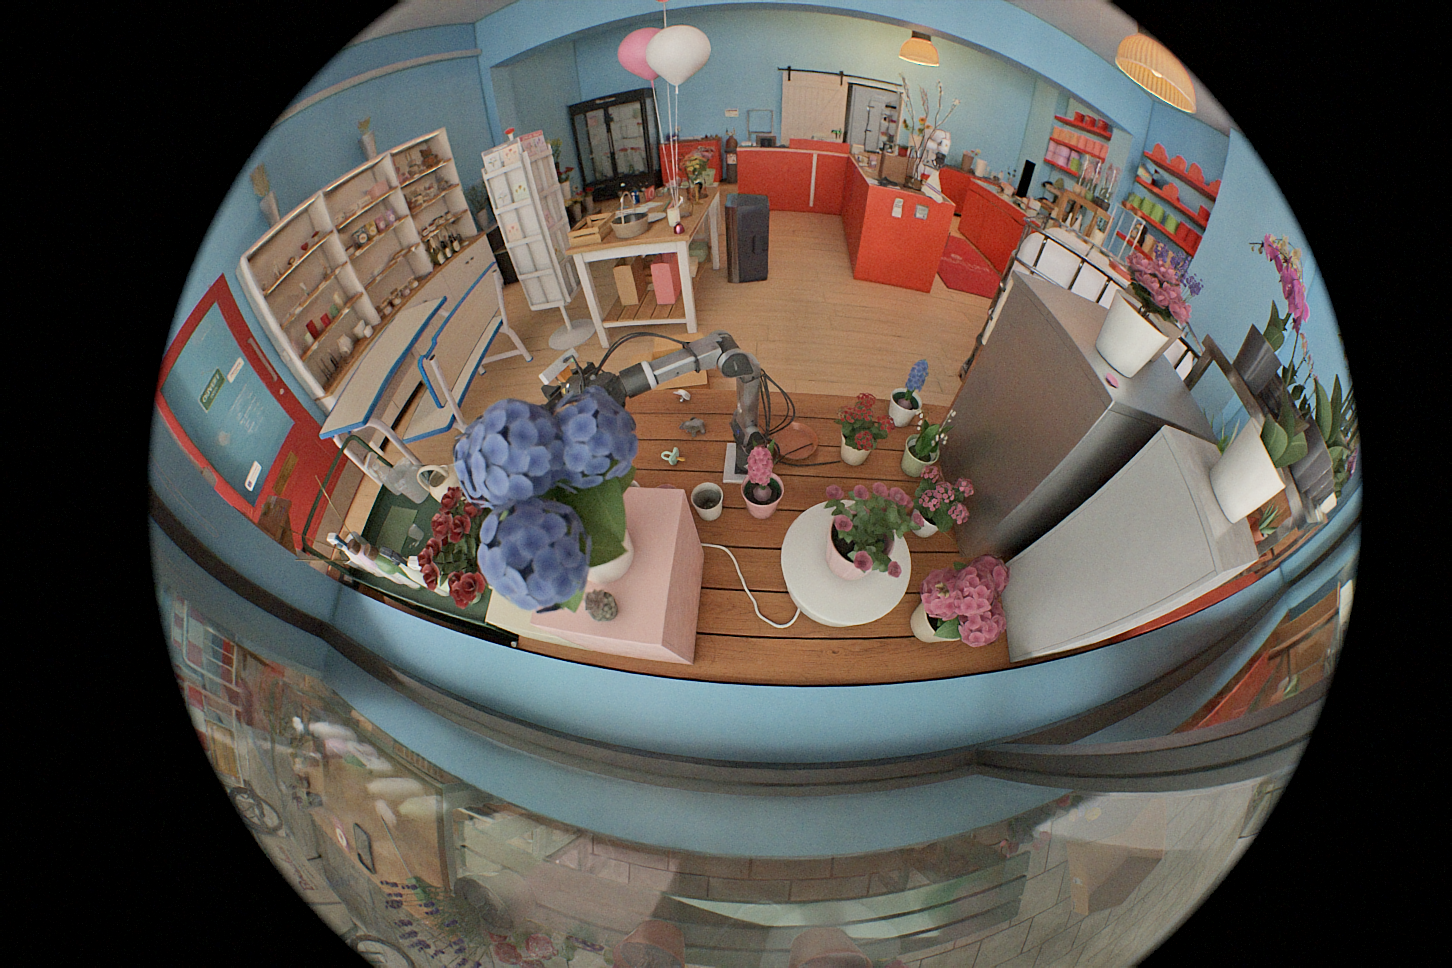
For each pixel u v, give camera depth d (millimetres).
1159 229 1556
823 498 1031
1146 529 400
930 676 772
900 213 2238
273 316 626
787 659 808
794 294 2692
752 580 909
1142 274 300
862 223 2450
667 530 628
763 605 876
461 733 631
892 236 2454
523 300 2875
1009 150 3543
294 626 486
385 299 1723
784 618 859
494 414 308
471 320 1492
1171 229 1384
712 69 3138
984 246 3527
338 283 1225
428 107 1066
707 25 2346
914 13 1053
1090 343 477
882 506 589
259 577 379
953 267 3244
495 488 316
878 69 2896
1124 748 243
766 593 892
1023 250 1334
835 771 592
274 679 298
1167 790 125
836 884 849
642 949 252
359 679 634
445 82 996
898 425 1164
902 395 1154
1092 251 1306
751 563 932
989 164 3939
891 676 779
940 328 2526
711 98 3634
